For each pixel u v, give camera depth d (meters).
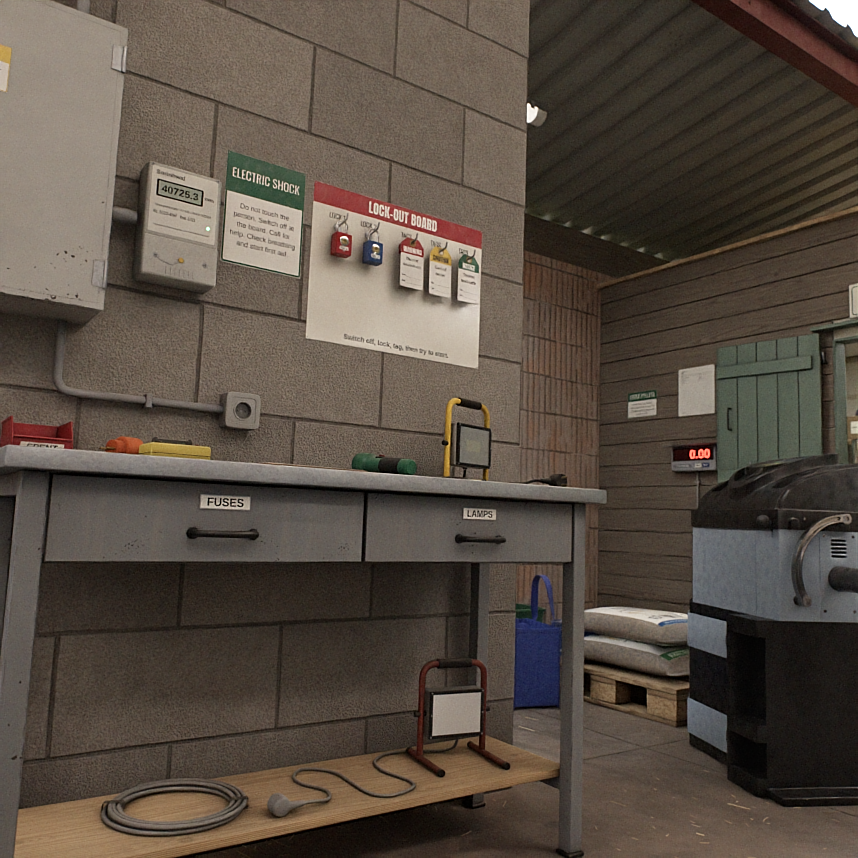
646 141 4.618
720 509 2.683
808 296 4.282
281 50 2.005
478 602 2.143
